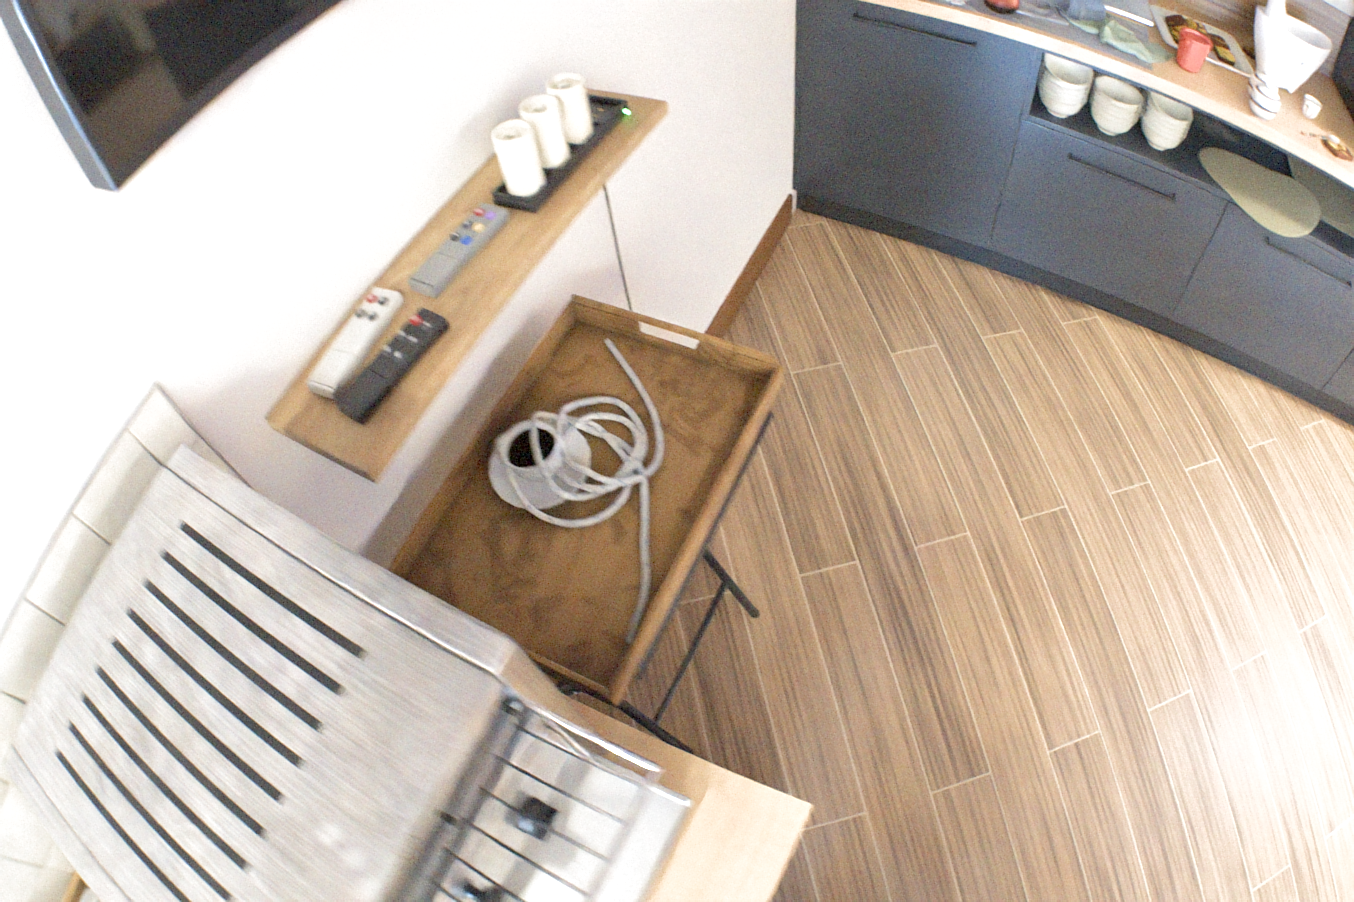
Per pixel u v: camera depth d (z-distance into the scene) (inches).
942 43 68.51
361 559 19.90
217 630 18.86
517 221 35.60
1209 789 57.04
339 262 31.66
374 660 18.32
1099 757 60.72
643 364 47.08
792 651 69.17
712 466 42.98
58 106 14.49
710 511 39.79
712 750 64.75
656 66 51.69
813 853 59.17
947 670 66.95
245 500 21.16
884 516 75.77
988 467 77.88
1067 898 54.06
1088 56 60.51
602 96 39.80
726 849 28.97
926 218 89.35
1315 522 70.38
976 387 83.36
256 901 14.73
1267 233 64.33
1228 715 60.64
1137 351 85.02
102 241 19.44
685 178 64.18
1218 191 64.47
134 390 23.01
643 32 48.00
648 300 66.48
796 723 65.55
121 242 20.27
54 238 17.42
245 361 28.29
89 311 19.90
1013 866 56.49
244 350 28.03
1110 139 68.43
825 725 65.25
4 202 14.93
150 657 18.40
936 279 92.40
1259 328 74.36
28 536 19.39
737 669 68.61
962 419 81.22
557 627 38.51
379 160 31.40
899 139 81.55
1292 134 54.12
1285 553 68.92
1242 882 51.12
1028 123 71.41
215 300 25.59
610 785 29.24
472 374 45.50
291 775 16.64
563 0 38.48
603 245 55.18
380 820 16.07
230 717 17.46
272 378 30.17
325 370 30.57
